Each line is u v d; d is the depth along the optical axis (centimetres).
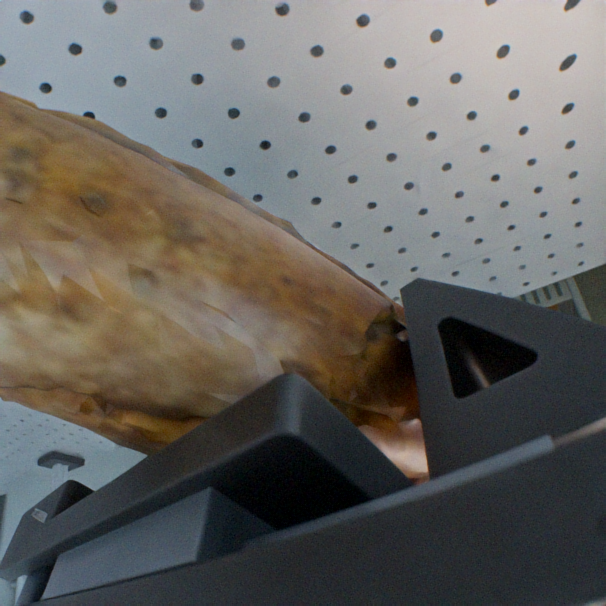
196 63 15.9
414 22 12.8
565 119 15.3
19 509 118.3
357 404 7.2
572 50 12.7
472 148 18.4
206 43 14.9
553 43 12.6
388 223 24.5
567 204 20.2
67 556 6.7
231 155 20.6
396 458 7.8
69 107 17.8
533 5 11.7
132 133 19.4
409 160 19.9
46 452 68.4
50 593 6.4
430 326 6.2
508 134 17.0
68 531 6.5
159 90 17.2
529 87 14.3
